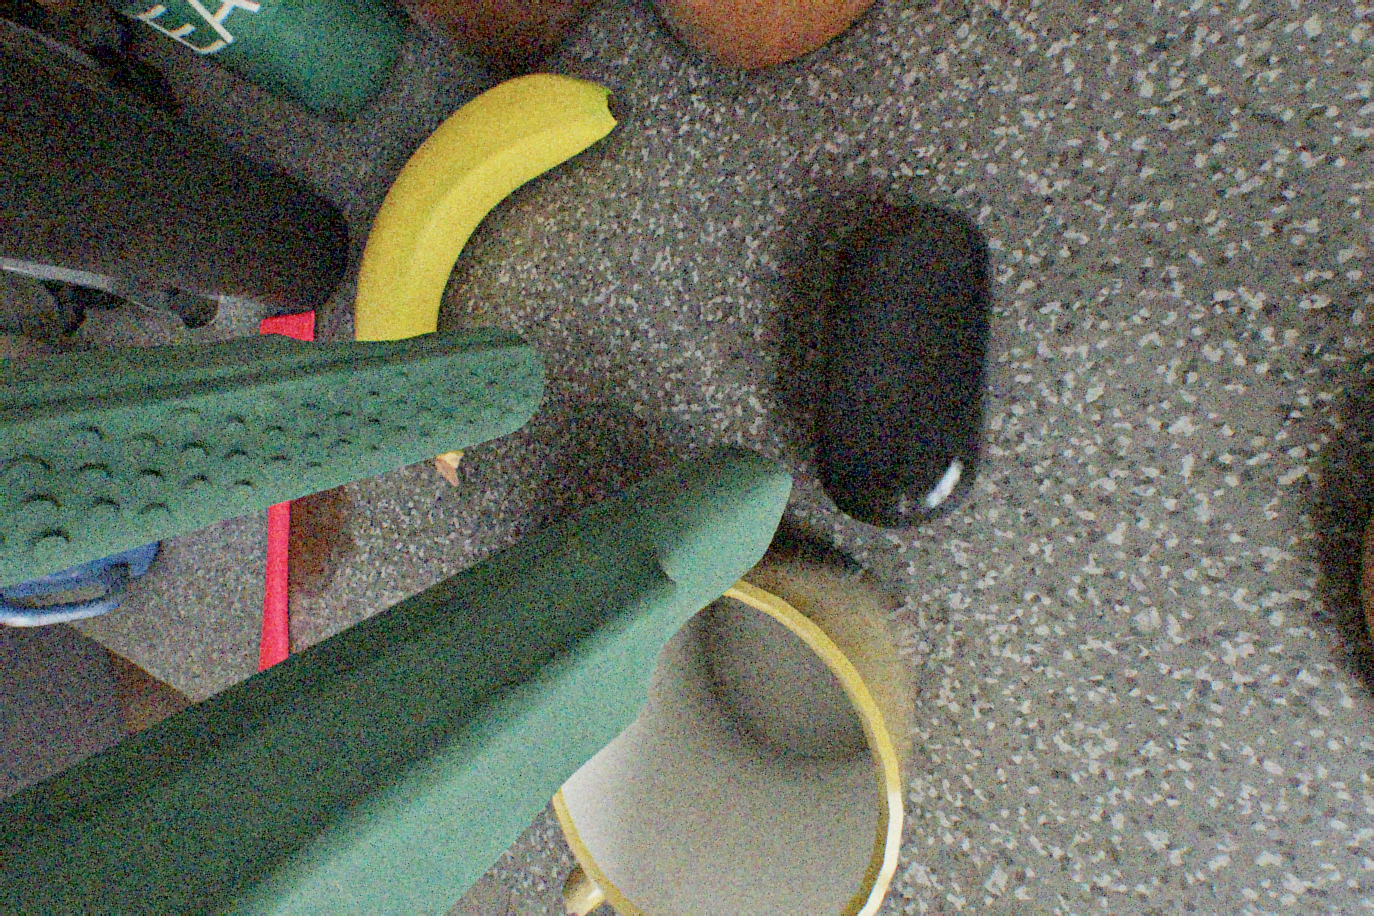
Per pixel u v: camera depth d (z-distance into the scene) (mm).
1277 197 160
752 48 211
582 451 256
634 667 53
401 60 312
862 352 178
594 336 255
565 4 249
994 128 190
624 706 56
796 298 216
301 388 72
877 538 202
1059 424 180
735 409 226
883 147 204
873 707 110
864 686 112
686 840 155
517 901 1399
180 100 408
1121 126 175
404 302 268
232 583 368
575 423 258
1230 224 164
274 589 336
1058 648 179
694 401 233
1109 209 176
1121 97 175
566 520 59
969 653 189
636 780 163
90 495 60
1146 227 172
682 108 239
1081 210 179
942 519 194
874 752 110
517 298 274
